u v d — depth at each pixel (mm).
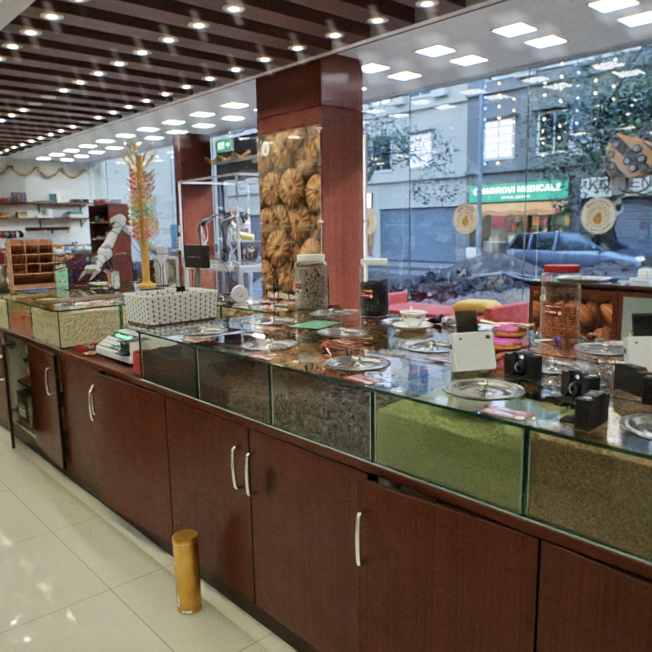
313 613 1781
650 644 1049
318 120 4841
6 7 3522
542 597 1216
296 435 1742
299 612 1832
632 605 1068
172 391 2249
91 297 3613
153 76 5268
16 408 3949
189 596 2089
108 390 2612
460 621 1357
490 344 1616
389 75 5538
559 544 1172
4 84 5357
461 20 4088
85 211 12224
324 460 1663
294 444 1746
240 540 2029
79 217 11892
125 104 6330
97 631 2017
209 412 2081
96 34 4154
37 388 3401
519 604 1255
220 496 2090
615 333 4481
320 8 3653
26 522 2788
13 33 3988
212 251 9129
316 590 1758
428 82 5857
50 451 3339
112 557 2479
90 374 2822
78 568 2400
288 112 5105
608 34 4424
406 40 4516
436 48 4714
